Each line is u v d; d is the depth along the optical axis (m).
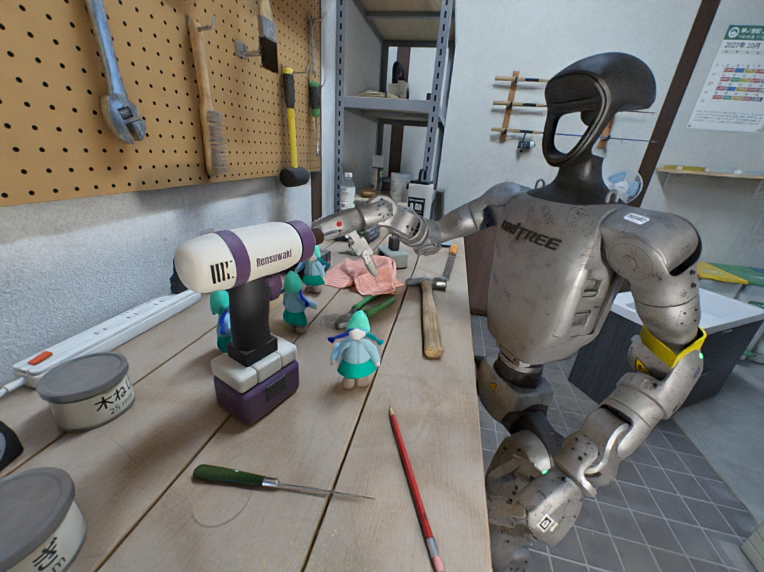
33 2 0.362
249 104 0.753
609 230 0.405
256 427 0.364
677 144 2.101
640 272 0.386
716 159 2.085
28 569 0.211
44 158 0.393
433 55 2.214
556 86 0.443
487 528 0.284
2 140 0.354
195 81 0.594
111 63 0.433
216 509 0.281
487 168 2.406
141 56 0.490
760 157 2.033
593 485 0.420
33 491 0.235
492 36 2.103
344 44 1.217
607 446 0.410
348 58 1.376
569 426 1.492
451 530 0.280
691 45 1.906
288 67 0.892
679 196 2.205
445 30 1.132
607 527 1.087
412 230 0.555
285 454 0.336
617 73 0.389
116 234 0.515
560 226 0.454
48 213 0.423
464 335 0.586
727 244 2.249
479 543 0.272
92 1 0.403
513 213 0.547
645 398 0.421
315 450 0.343
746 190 2.111
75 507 0.248
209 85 0.628
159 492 0.291
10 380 0.402
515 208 0.548
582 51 2.031
